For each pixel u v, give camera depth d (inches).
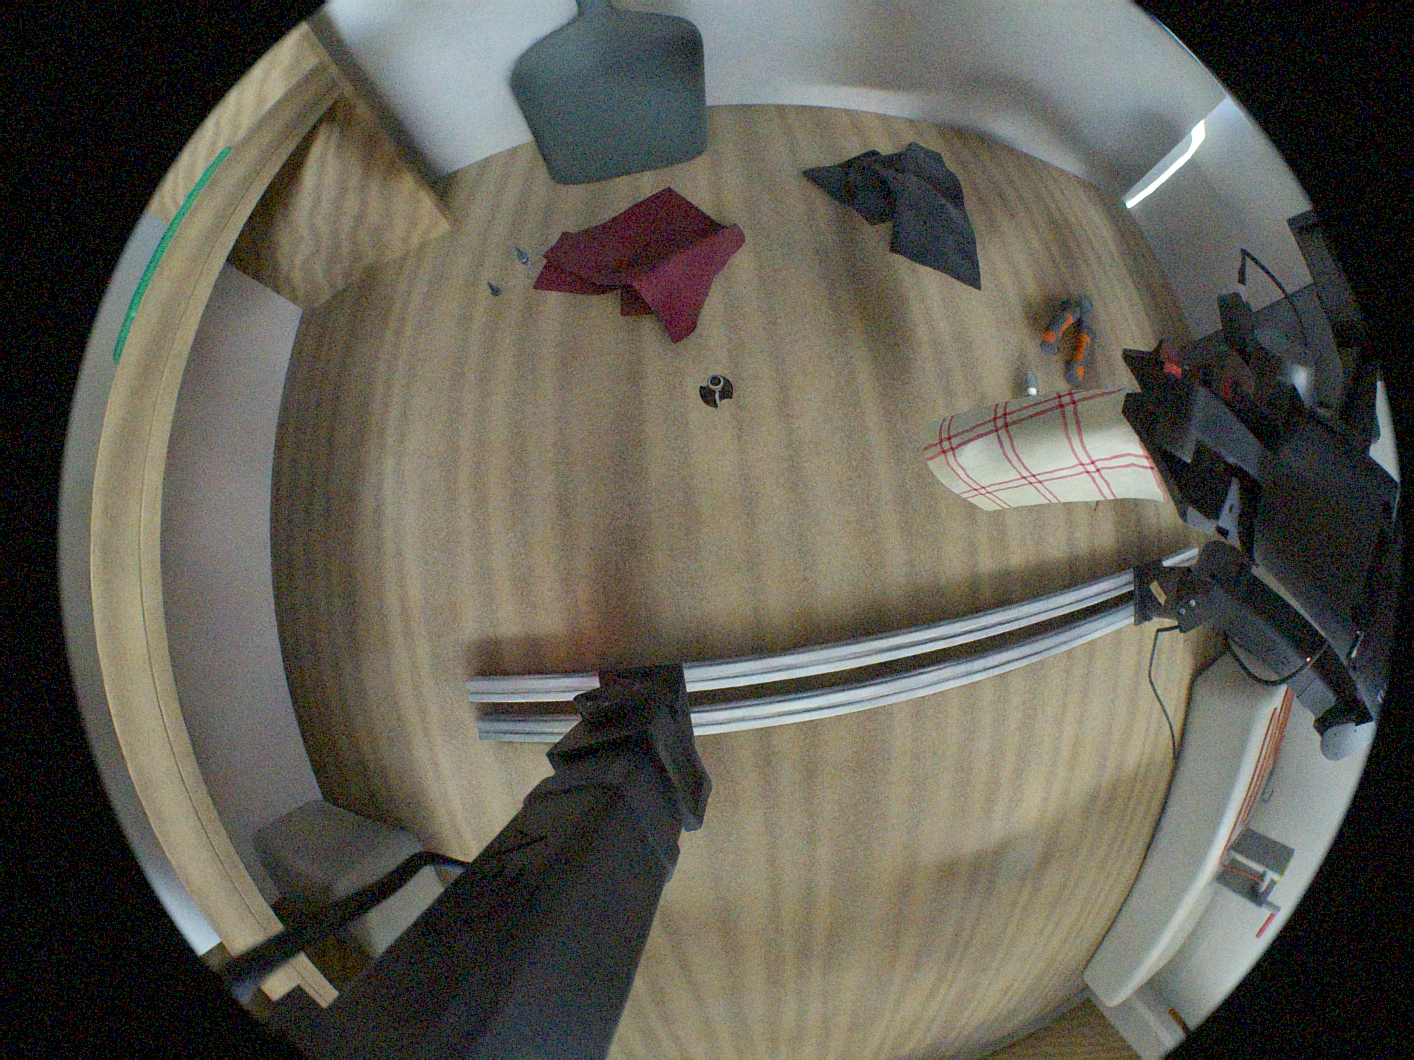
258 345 11.75
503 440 13.74
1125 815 13.27
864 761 13.43
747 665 12.72
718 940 13.05
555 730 12.72
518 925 2.43
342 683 13.31
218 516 10.24
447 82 7.84
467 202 14.19
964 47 7.83
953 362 13.97
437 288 13.98
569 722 12.61
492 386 13.81
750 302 13.98
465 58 6.82
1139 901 10.99
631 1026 12.62
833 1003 12.82
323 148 4.96
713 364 13.87
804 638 13.57
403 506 13.62
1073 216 14.53
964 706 13.51
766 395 13.85
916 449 13.82
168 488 6.17
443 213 12.89
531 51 6.65
